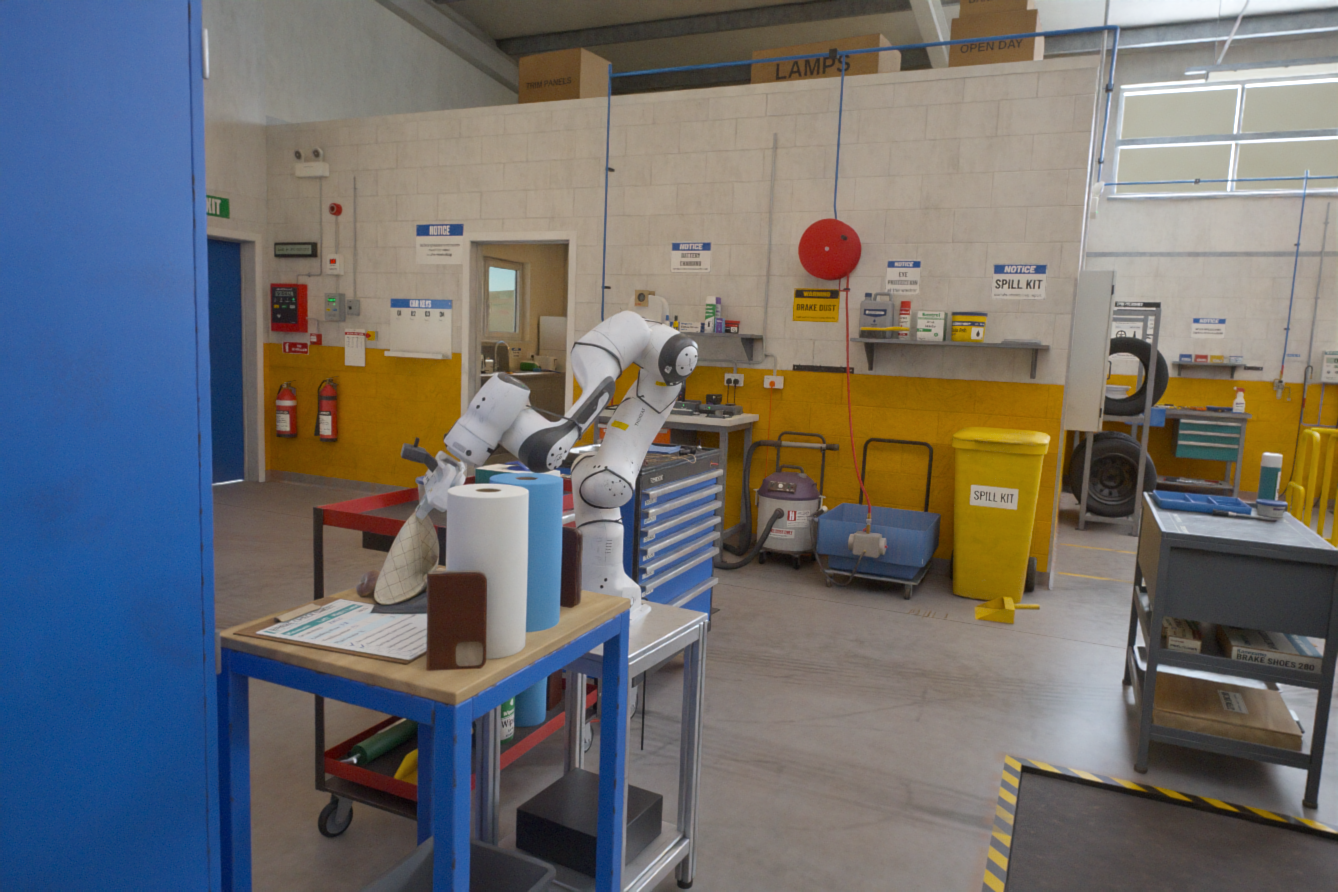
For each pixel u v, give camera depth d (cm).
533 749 293.8
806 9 864.1
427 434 702.0
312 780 268.0
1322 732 272.6
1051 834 258.4
